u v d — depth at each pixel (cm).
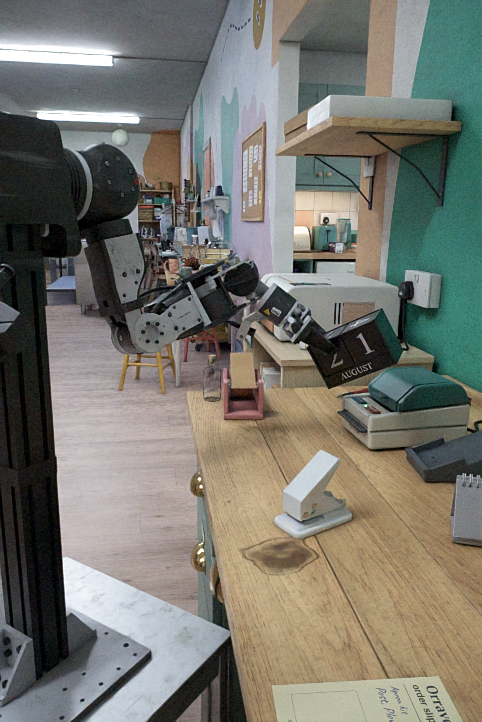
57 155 70.9
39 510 80.1
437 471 89.6
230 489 86.9
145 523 223.7
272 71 342.9
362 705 48.1
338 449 102.8
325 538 73.8
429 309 155.1
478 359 132.2
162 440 308.2
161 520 226.1
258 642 55.4
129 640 92.3
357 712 47.4
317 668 52.3
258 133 385.0
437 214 149.5
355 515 79.7
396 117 137.2
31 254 73.1
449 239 143.8
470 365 135.6
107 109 1029.1
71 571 111.9
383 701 48.5
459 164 138.3
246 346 205.1
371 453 101.2
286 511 76.3
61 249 78.6
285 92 331.5
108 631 94.3
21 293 72.8
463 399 103.1
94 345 537.3
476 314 132.6
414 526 77.0
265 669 52.1
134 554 202.9
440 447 97.2
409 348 157.8
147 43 640.5
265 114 366.5
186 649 92.0
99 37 621.8
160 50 666.2
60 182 71.8
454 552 71.1
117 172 80.8
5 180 65.6
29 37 625.2
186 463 279.5
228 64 528.4
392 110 136.7
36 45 653.8
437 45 147.4
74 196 75.9
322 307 162.1
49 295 881.3
